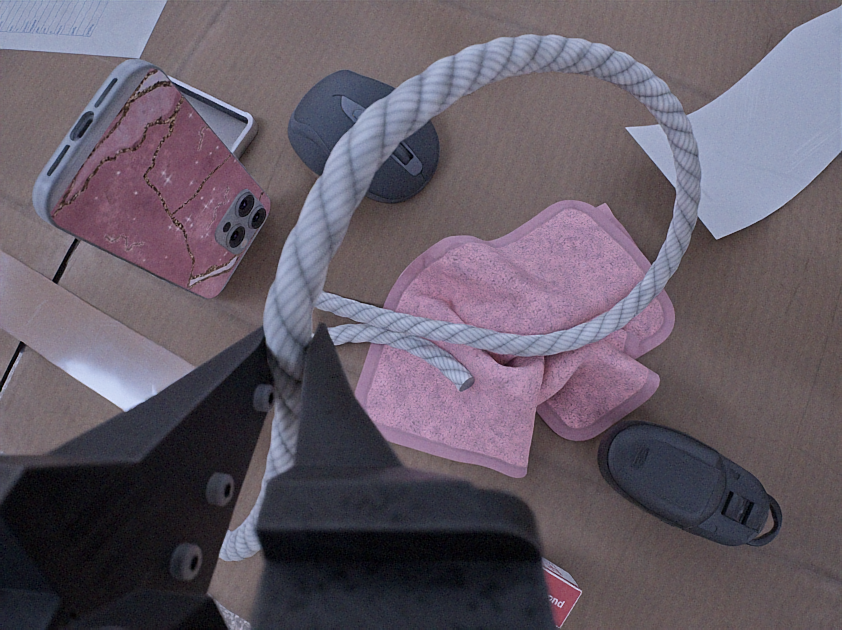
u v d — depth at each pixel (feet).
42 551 0.170
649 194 1.036
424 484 0.169
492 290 0.900
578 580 0.880
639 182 1.044
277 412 0.404
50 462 0.190
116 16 1.224
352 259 1.033
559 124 1.084
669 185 1.039
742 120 1.065
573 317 0.876
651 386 0.849
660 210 1.027
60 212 0.577
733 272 0.988
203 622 0.176
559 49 0.482
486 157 1.072
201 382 0.310
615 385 0.878
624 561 0.883
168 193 0.745
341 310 0.965
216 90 1.148
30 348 1.031
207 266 0.934
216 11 1.203
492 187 1.055
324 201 0.356
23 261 1.076
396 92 0.381
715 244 1.003
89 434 0.251
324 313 1.013
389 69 1.138
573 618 0.864
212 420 0.304
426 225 1.040
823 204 1.015
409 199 1.055
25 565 0.166
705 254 0.999
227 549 0.564
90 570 0.199
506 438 0.876
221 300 1.030
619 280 0.930
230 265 1.008
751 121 1.064
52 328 1.030
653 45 1.120
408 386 0.965
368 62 1.146
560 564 0.889
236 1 1.207
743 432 0.921
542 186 1.050
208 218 0.868
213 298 1.032
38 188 0.553
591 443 0.933
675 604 0.859
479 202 1.048
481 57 0.420
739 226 0.966
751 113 1.068
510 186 1.053
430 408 0.951
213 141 0.784
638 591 0.869
